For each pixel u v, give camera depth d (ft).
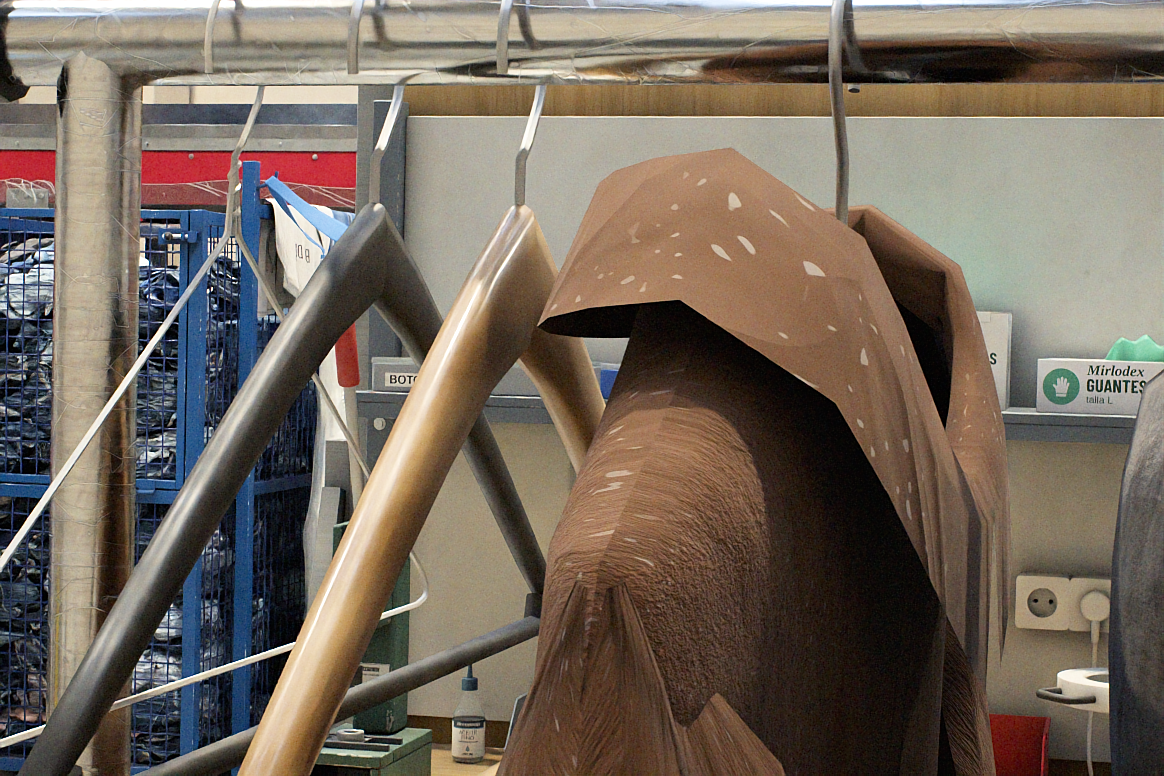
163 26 2.303
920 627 2.289
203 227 21.600
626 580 1.422
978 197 10.141
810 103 10.433
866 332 1.719
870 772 1.910
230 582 22.731
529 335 2.249
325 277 2.157
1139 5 2.073
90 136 2.329
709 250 1.684
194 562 1.873
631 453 1.549
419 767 9.672
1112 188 10.000
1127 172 9.983
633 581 1.423
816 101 10.426
